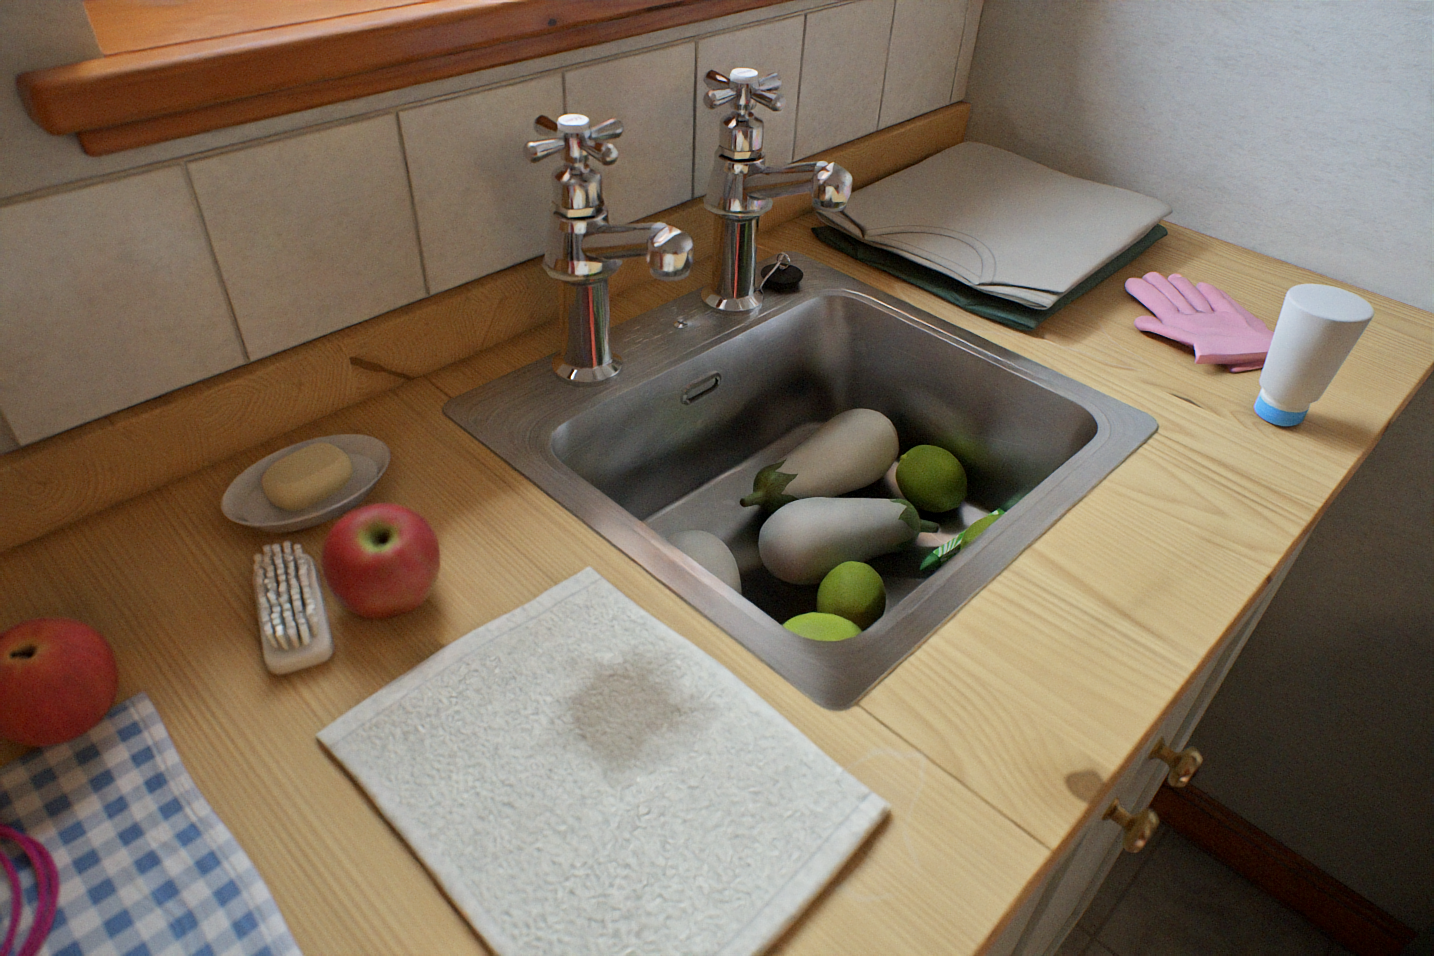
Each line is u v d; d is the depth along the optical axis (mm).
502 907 459
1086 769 539
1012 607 633
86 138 559
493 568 640
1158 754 723
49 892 460
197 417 682
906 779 529
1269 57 982
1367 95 938
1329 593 1186
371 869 476
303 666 567
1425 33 886
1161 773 1015
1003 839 503
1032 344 893
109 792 501
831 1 981
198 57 564
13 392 600
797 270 961
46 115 522
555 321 888
